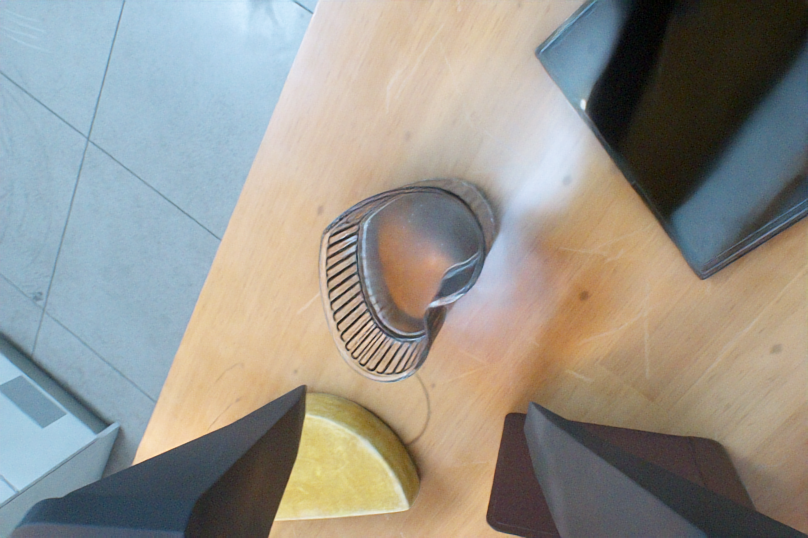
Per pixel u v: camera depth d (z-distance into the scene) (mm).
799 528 263
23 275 1664
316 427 307
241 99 1268
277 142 298
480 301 284
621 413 276
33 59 1433
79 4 1343
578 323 271
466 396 302
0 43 1455
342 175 291
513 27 245
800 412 249
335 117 283
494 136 260
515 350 285
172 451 104
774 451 257
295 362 333
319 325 321
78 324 1643
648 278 255
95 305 1598
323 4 270
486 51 251
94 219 1512
